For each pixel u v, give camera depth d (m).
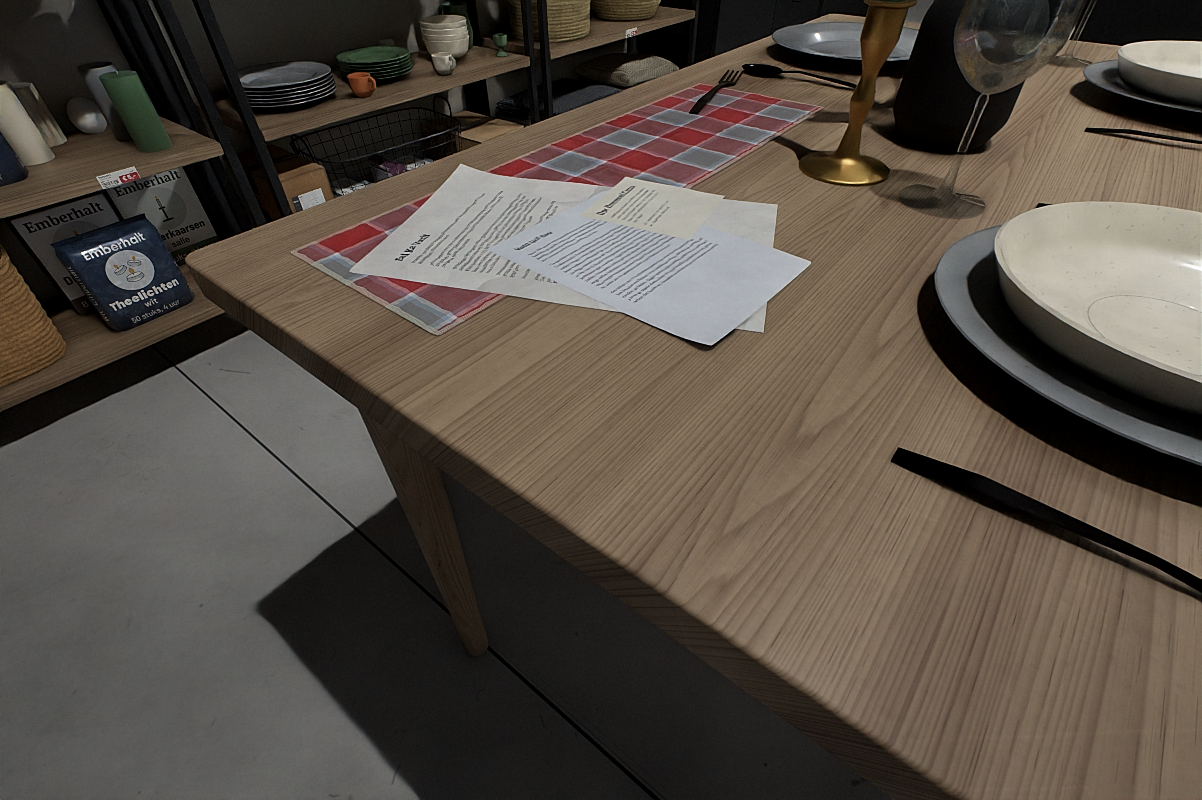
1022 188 0.540
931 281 0.421
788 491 0.281
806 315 0.391
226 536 1.168
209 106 1.305
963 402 0.327
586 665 0.973
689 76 0.836
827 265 0.439
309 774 0.860
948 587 0.243
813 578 0.247
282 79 1.561
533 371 0.350
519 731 0.900
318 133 1.870
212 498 1.239
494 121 2.128
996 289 0.381
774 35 0.932
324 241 0.473
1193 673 0.217
